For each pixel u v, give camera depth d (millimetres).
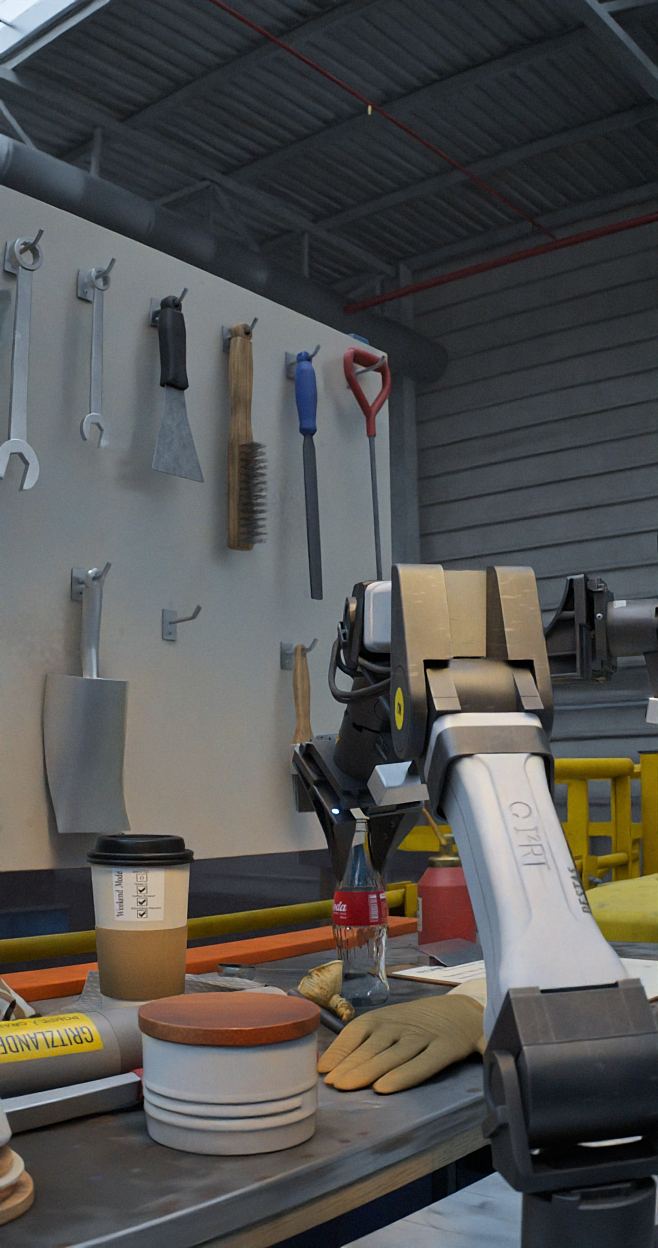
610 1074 470
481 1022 804
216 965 1195
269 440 1440
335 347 1570
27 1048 650
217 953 1225
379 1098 702
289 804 1400
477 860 594
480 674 684
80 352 1205
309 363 1465
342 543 1538
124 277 1266
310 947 1320
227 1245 517
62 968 1104
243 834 1331
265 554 1413
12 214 1143
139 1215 489
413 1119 654
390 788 901
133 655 1226
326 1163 580
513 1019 490
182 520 1305
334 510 1531
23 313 1110
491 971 551
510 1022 493
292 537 1457
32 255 1161
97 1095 646
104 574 1149
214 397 1367
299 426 1454
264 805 1365
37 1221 472
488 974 558
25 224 1156
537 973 513
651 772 2436
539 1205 453
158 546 1271
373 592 885
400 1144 632
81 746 1104
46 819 1111
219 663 1330
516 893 554
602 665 1093
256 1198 535
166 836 873
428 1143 655
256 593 1393
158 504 1278
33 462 1097
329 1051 783
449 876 1360
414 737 671
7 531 1110
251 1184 539
